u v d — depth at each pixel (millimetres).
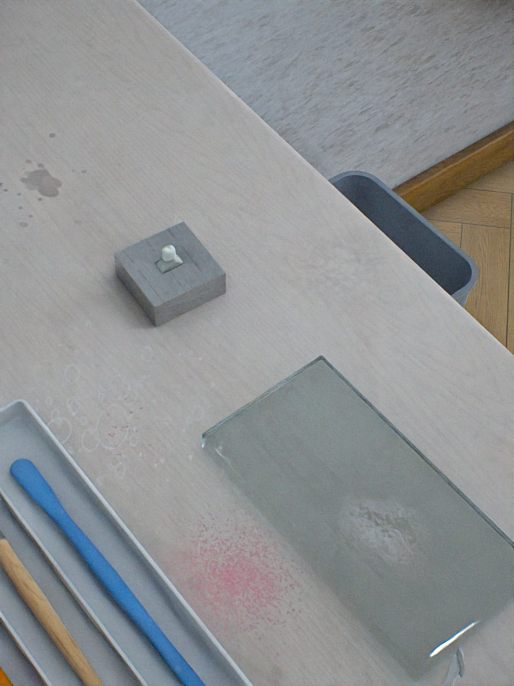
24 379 631
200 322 652
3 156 723
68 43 780
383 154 1716
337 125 1603
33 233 688
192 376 632
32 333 648
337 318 654
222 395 625
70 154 724
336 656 545
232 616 556
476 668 542
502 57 1738
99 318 653
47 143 729
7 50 776
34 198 703
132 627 550
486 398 624
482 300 1759
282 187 709
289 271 672
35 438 608
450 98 1726
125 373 633
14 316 654
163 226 691
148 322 652
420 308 658
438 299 661
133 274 649
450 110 1747
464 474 599
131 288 658
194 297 650
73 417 617
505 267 1795
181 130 735
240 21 1359
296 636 550
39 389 627
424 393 626
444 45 1631
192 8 1301
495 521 584
